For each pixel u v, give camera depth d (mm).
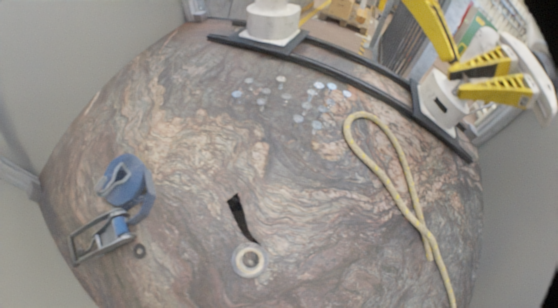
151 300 197
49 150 288
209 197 263
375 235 238
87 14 211
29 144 218
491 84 58
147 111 333
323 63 368
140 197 242
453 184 270
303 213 255
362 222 247
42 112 231
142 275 211
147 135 308
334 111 332
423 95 321
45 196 248
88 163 284
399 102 333
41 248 159
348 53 405
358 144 303
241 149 295
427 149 304
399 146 290
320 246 235
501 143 206
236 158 289
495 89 54
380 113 337
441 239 226
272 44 387
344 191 268
